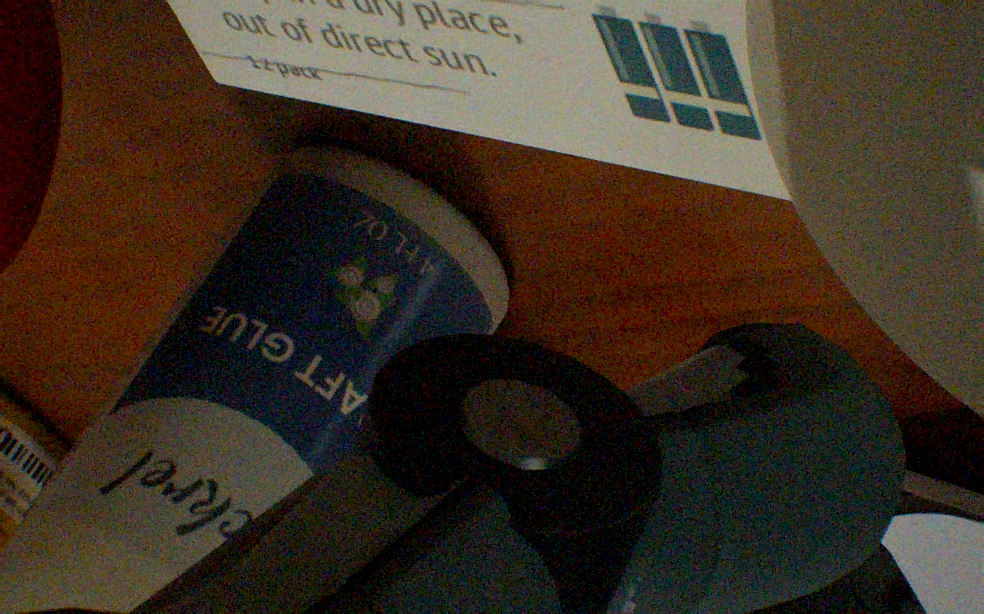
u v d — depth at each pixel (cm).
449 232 31.1
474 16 21.6
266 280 30.2
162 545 28.2
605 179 28.9
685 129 21.3
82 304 42.9
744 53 19.8
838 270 13.8
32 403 49.8
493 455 9.3
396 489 9.1
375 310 30.3
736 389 10.4
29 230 29.5
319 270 30.3
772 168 21.1
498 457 9.3
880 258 13.1
